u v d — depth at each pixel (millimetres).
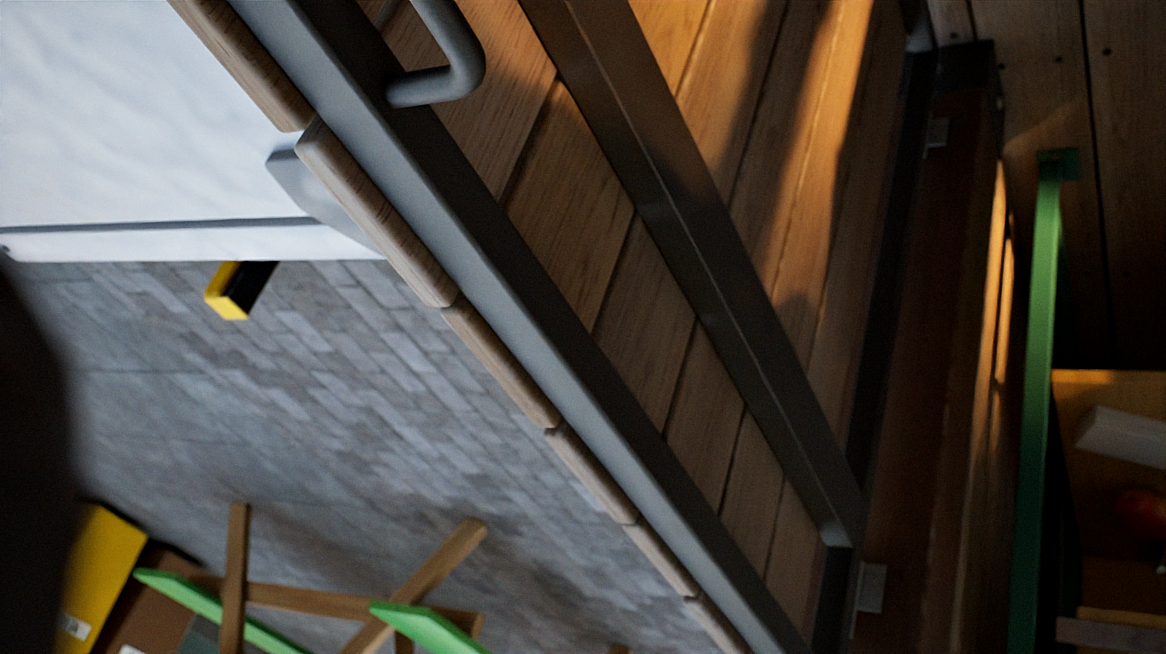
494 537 3913
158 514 5184
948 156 1357
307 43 384
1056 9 1387
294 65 397
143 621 5402
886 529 1072
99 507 5206
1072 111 1516
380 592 5149
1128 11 1358
